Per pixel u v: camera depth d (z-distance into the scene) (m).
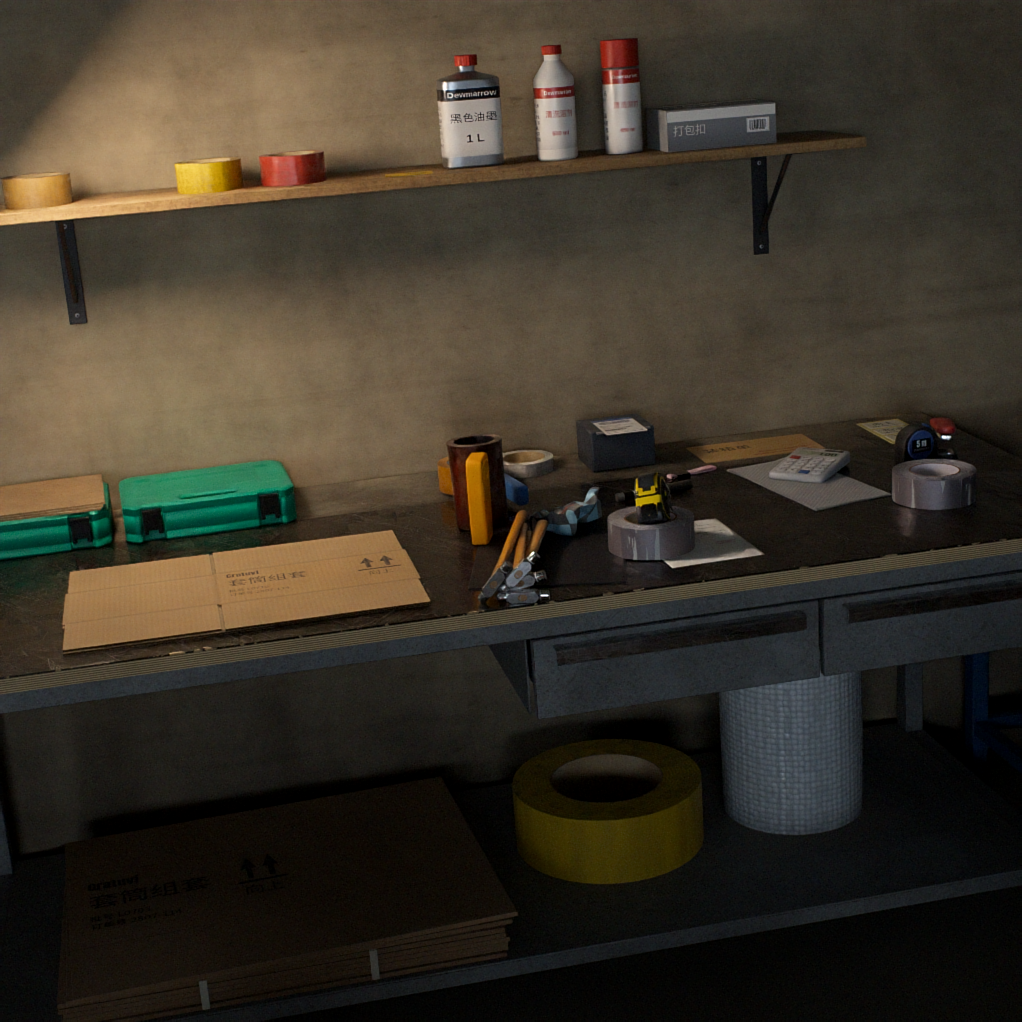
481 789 3.377
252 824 3.146
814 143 2.998
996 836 3.050
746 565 2.573
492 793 3.357
